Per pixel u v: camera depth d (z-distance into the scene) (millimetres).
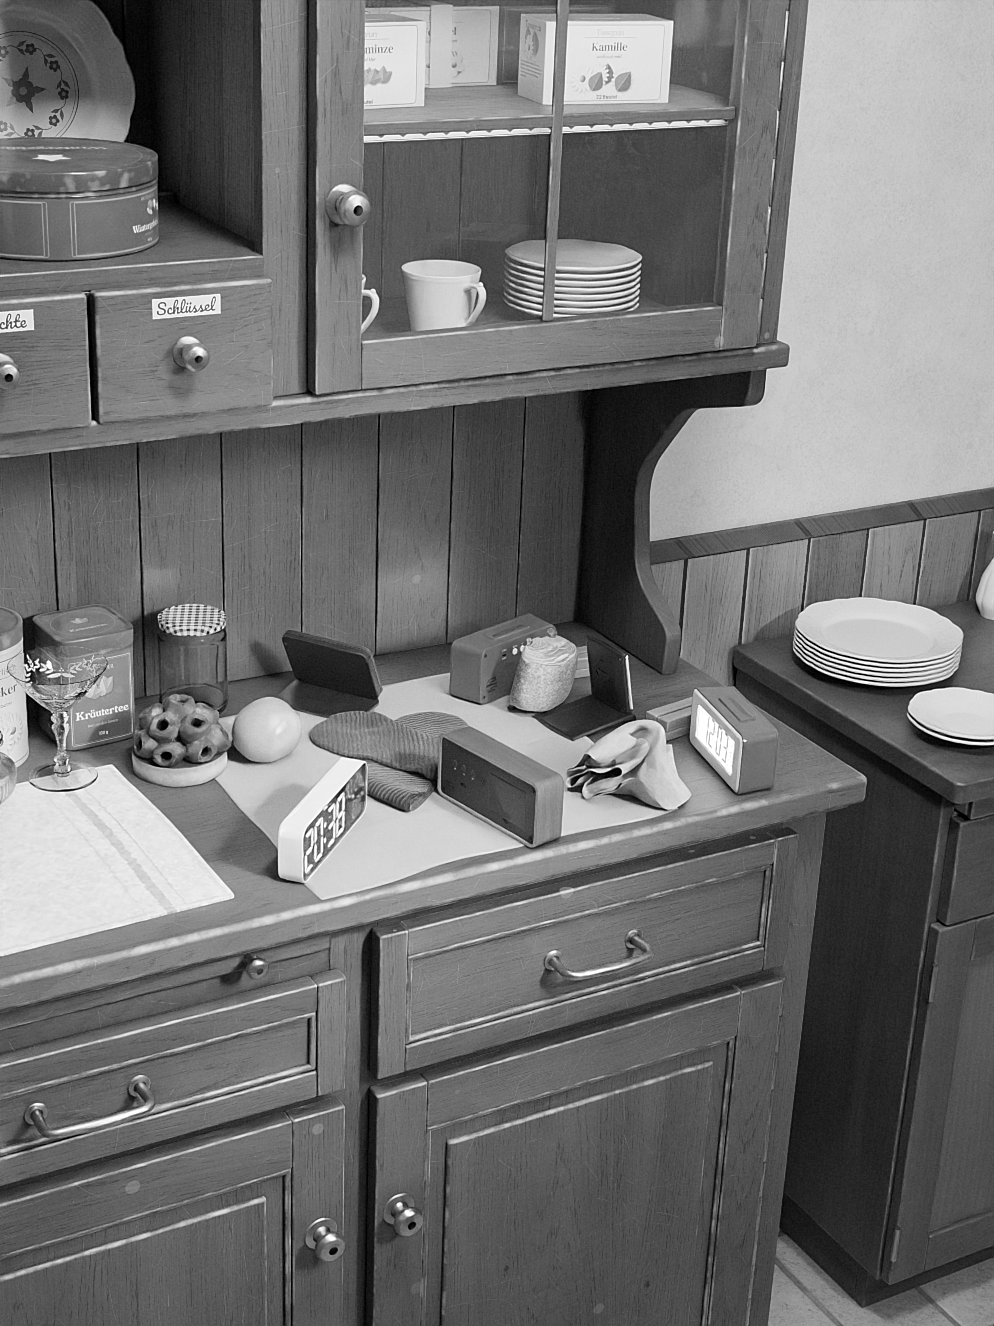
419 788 2060
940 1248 2661
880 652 2581
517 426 2381
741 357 2090
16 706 2075
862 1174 2641
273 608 2309
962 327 2699
